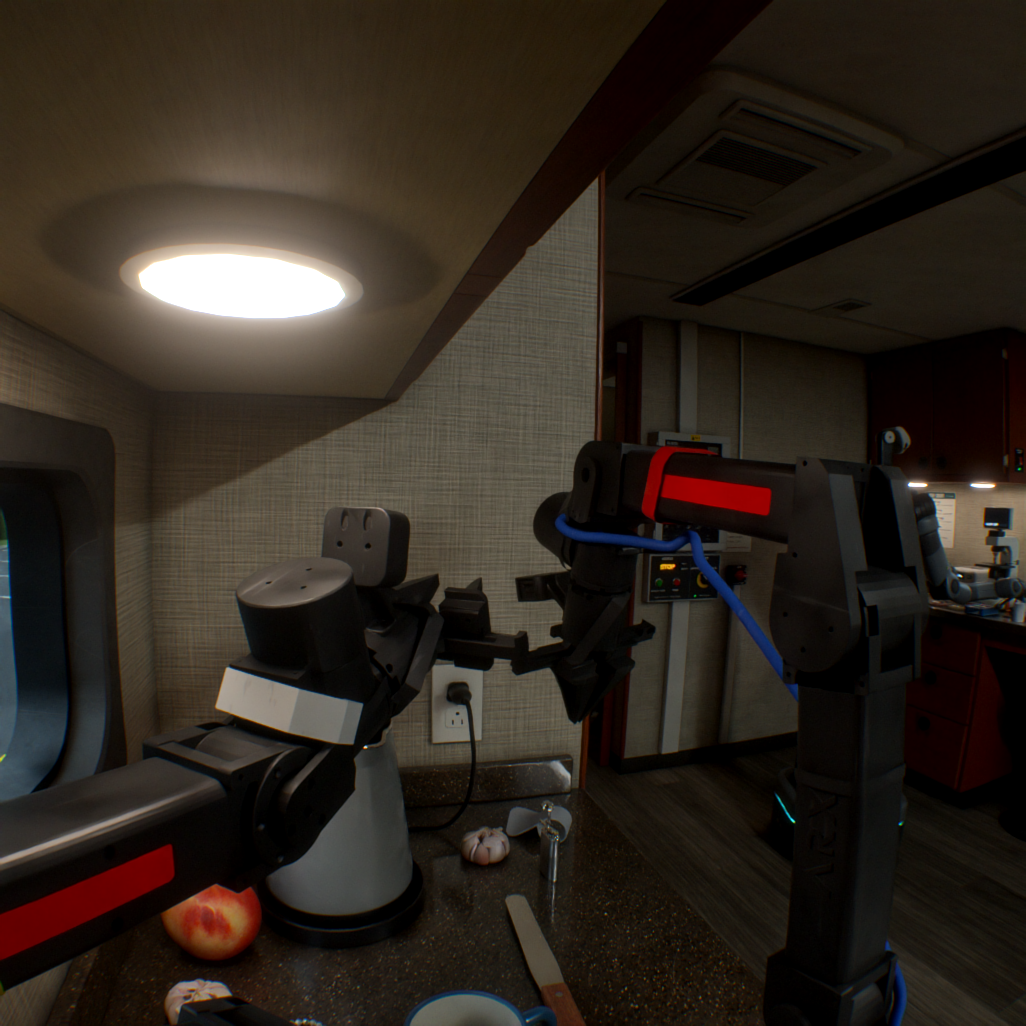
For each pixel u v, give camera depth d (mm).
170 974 453
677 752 3007
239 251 252
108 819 192
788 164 1295
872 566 343
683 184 1444
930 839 2127
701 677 3025
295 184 212
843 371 3211
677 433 2807
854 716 313
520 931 565
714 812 2516
